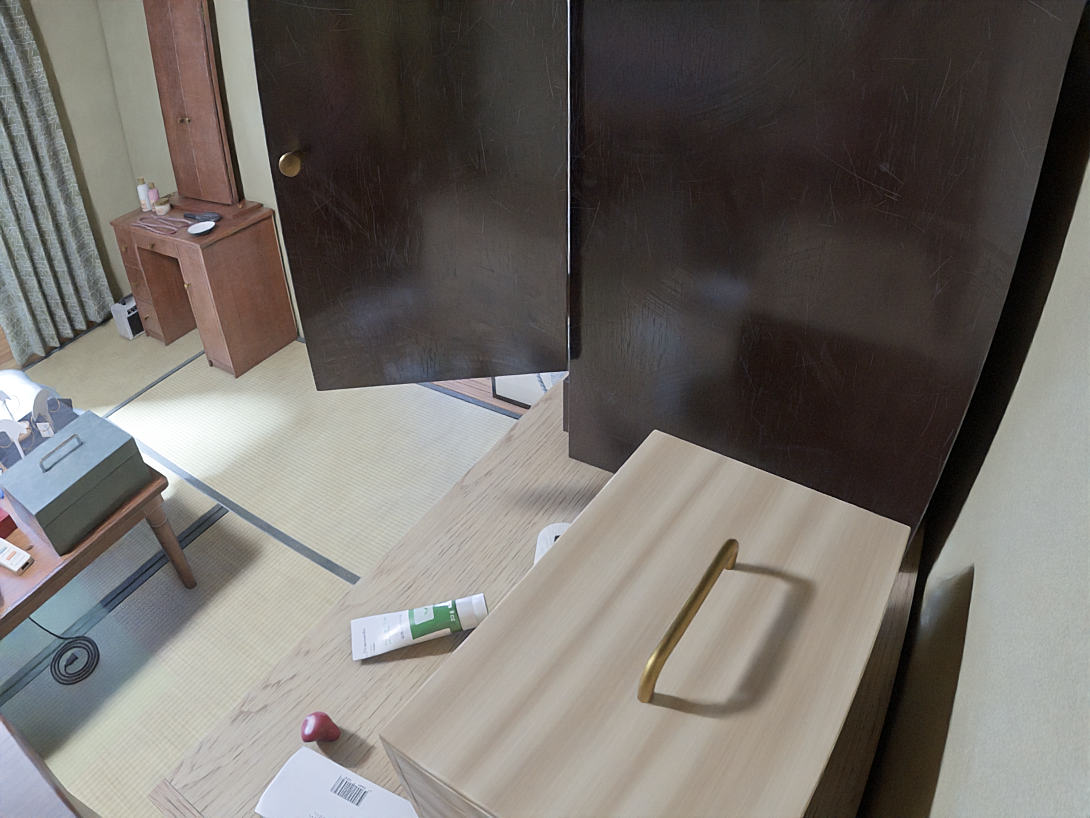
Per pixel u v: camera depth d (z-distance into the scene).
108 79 2.729
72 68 2.542
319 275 0.551
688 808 0.273
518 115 0.497
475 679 0.332
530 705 0.320
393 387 2.624
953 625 0.415
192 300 2.562
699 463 0.466
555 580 0.386
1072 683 0.197
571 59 0.488
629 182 0.522
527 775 0.289
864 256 0.456
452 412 2.493
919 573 0.633
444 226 0.542
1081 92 0.383
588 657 0.343
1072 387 0.308
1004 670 0.276
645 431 0.648
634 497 0.440
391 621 0.534
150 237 2.507
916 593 0.608
